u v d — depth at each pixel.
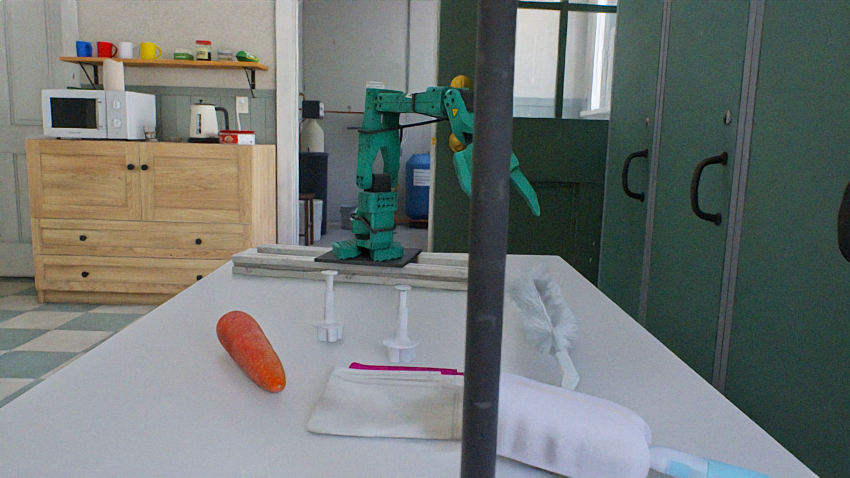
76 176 3.383
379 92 0.874
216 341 0.667
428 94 0.789
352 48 6.908
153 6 3.725
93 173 3.380
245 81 3.792
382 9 6.847
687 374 0.613
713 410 0.531
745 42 0.880
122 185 3.390
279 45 3.741
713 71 0.978
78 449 0.434
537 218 1.729
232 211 3.405
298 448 0.445
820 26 0.706
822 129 0.697
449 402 0.510
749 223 0.853
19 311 3.332
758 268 0.826
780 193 0.778
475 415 0.306
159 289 3.470
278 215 3.895
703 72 1.014
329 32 6.882
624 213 1.412
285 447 0.446
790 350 0.747
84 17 3.733
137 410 0.497
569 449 0.391
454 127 0.759
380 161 7.095
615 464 0.384
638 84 1.341
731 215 0.905
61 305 3.469
